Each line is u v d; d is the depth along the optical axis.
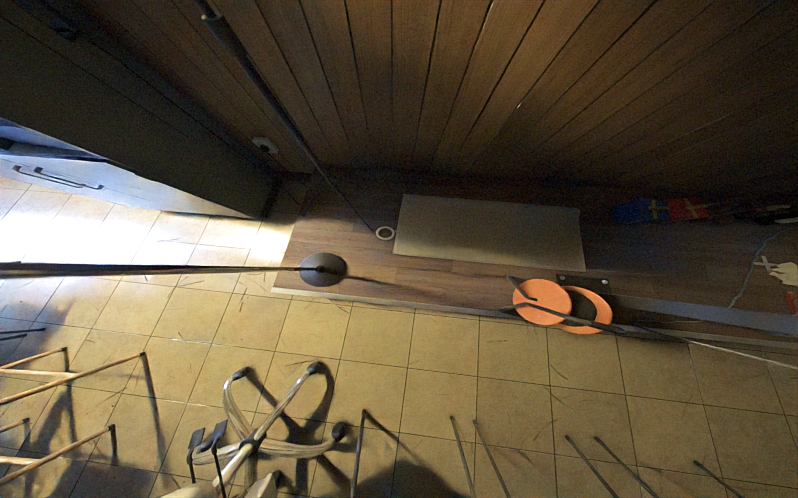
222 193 0.788
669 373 0.834
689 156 0.665
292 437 0.790
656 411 0.794
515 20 0.362
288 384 0.848
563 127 0.596
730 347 0.860
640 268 0.780
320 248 0.832
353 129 0.696
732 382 0.819
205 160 0.701
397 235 0.835
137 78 0.501
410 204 0.878
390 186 0.921
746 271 0.769
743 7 0.318
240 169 0.853
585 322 0.433
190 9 0.394
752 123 0.521
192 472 0.462
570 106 0.524
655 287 0.757
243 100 0.614
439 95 0.530
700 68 0.408
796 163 0.648
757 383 0.817
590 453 0.757
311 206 0.896
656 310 0.527
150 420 0.817
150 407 0.831
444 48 0.418
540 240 0.818
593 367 0.846
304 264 0.794
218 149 0.741
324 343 0.895
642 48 0.385
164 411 0.826
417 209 0.874
